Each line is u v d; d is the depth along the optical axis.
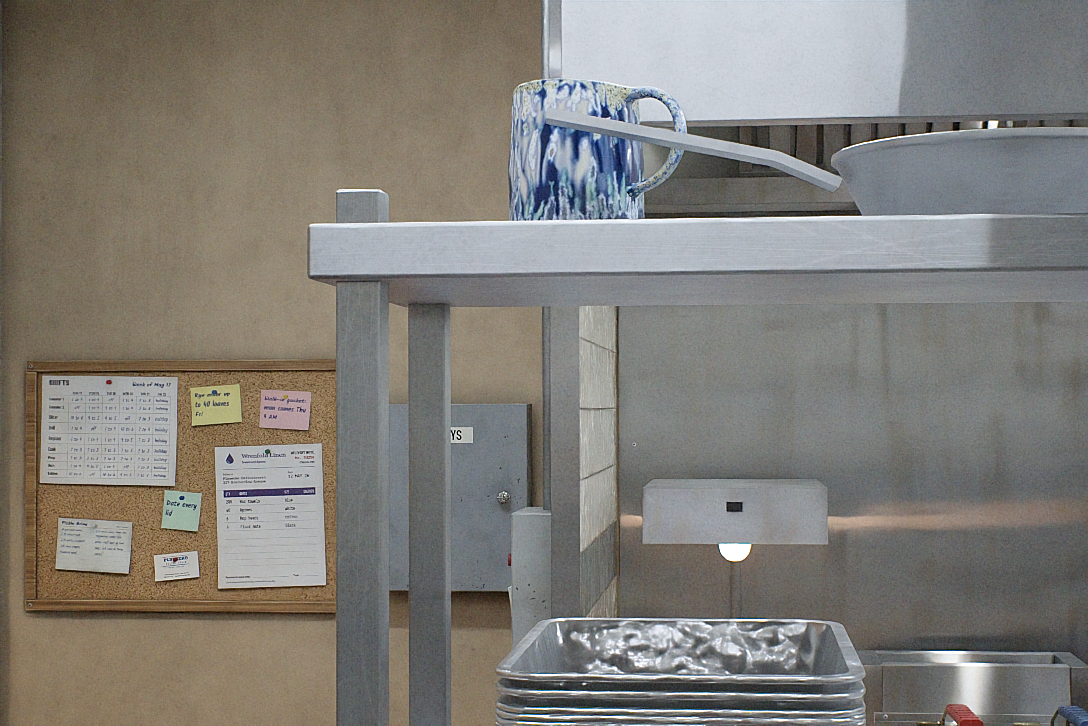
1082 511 3.505
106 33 3.734
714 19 2.451
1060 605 3.505
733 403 3.579
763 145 3.481
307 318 3.676
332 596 3.647
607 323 3.384
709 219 0.967
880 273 0.960
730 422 3.579
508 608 3.620
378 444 0.998
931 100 2.419
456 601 3.631
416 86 3.664
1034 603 3.510
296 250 3.682
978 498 3.526
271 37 3.697
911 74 2.423
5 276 3.744
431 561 1.215
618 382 3.608
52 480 3.709
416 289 1.075
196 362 3.679
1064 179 1.007
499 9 3.650
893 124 3.401
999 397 3.526
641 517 3.592
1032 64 2.406
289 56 3.693
